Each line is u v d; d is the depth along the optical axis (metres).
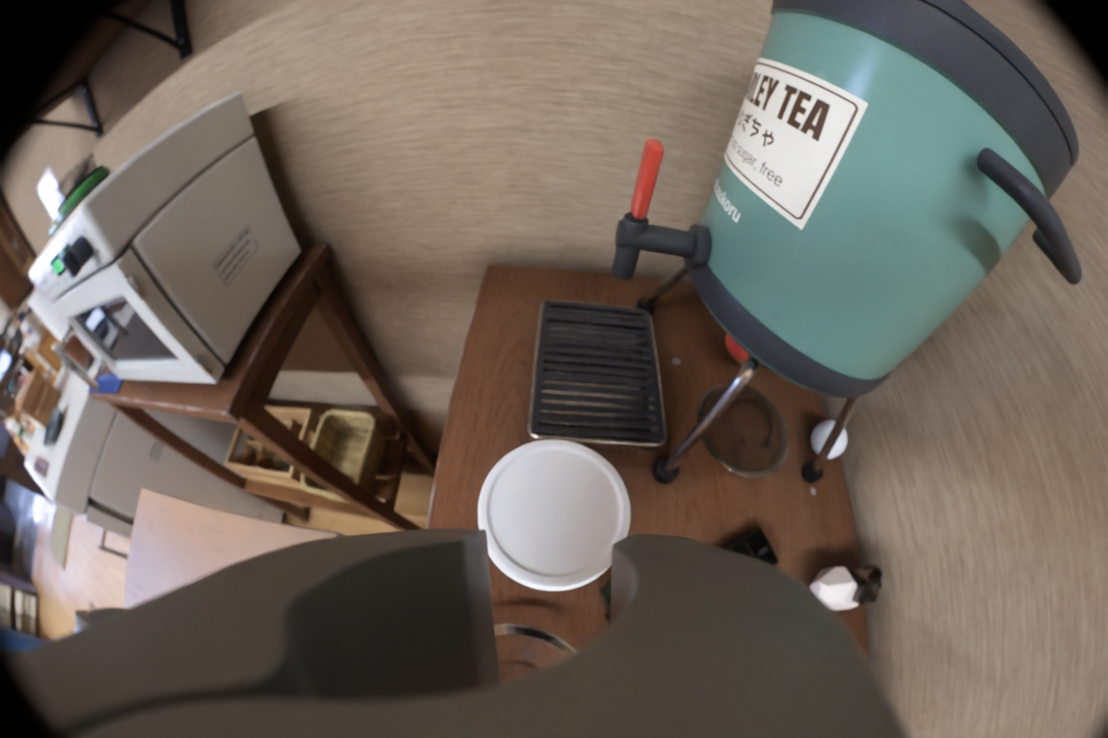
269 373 0.328
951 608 0.157
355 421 0.741
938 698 0.126
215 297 0.218
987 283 0.145
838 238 0.124
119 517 0.286
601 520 0.160
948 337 0.199
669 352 0.383
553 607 0.245
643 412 0.314
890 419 0.276
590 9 0.172
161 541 0.178
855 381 0.181
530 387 0.340
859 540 0.299
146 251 0.117
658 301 0.424
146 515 0.183
